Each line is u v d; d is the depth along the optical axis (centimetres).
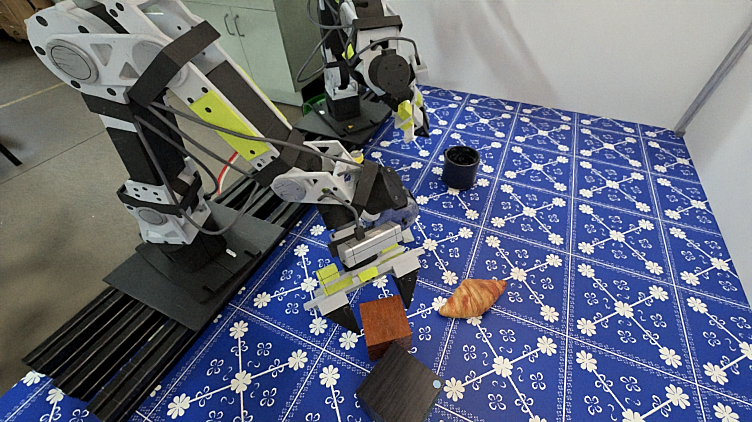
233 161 210.0
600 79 95.4
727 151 72.7
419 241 66.3
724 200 69.0
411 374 40.6
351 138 86.0
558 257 63.1
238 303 56.6
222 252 57.8
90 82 31.1
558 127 97.7
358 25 49.3
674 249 64.3
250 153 37.0
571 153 88.0
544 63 98.6
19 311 135.5
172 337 48.4
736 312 54.6
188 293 51.9
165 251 50.5
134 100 34.0
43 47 29.9
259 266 61.7
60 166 207.9
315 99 186.2
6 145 226.0
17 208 180.3
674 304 55.8
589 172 82.0
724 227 66.7
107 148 222.3
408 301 50.4
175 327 50.0
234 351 50.7
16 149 222.3
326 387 46.9
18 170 205.3
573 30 90.1
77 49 28.8
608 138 93.2
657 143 91.1
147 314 51.1
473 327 53.1
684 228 68.2
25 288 143.4
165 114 40.1
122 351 49.1
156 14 33.1
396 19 51.7
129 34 28.4
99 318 51.1
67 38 28.5
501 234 67.5
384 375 40.5
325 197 40.1
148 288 53.8
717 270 60.7
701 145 83.1
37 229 168.8
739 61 78.1
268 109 39.2
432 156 87.6
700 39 80.7
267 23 215.7
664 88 90.4
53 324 131.3
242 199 73.5
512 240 66.3
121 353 49.0
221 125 34.4
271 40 223.7
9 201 184.5
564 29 90.8
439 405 45.1
